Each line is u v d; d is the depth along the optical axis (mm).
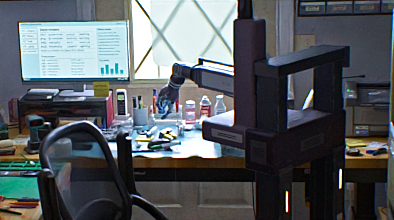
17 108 4643
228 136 3776
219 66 4095
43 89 4724
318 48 3800
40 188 3568
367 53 4677
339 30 4664
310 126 3734
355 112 4270
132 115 4960
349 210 4912
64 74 4573
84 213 3799
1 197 3732
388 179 3064
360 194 4331
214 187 5009
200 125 4507
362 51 4678
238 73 3680
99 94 4576
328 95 3830
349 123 4289
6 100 4998
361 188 4322
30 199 3722
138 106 4685
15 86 4969
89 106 4727
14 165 4158
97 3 4819
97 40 4506
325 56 3722
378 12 4460
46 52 4556
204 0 4742
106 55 4520
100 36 4499
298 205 4941
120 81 4546
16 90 4975
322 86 3842
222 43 4790
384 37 4645
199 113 4907
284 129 3630
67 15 4826
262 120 3650
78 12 4796
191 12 4767
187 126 4549
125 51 4502
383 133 4290
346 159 4037
